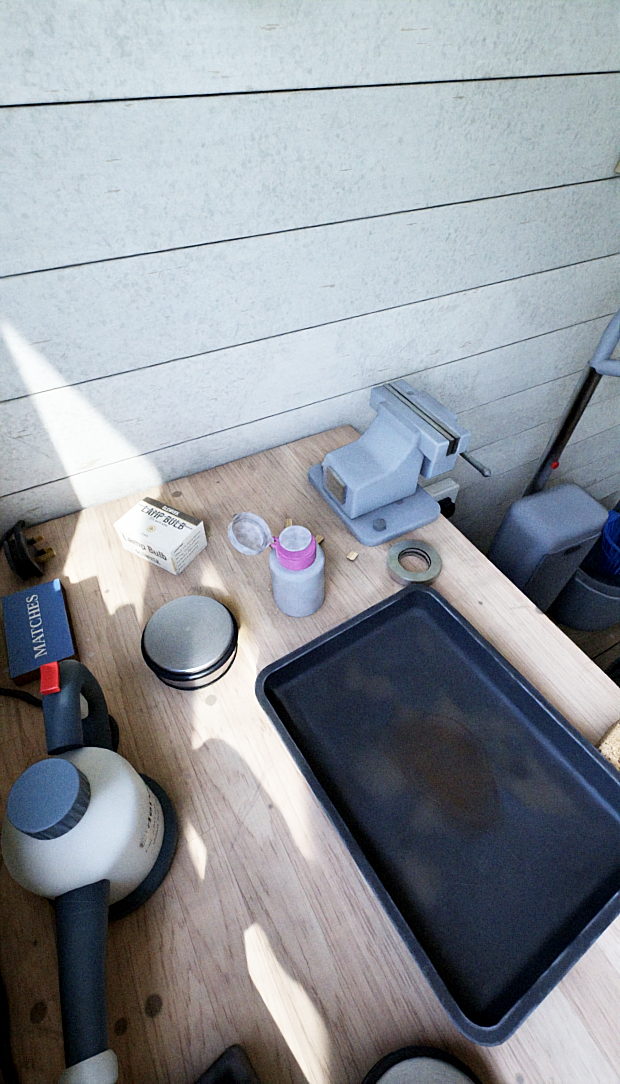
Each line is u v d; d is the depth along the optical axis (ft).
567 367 3.402
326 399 2.520
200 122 1.509
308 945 1.219
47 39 1.246
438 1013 1.142
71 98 1.337
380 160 1.849
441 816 1.405
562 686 1.685
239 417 2.320
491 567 2.027
